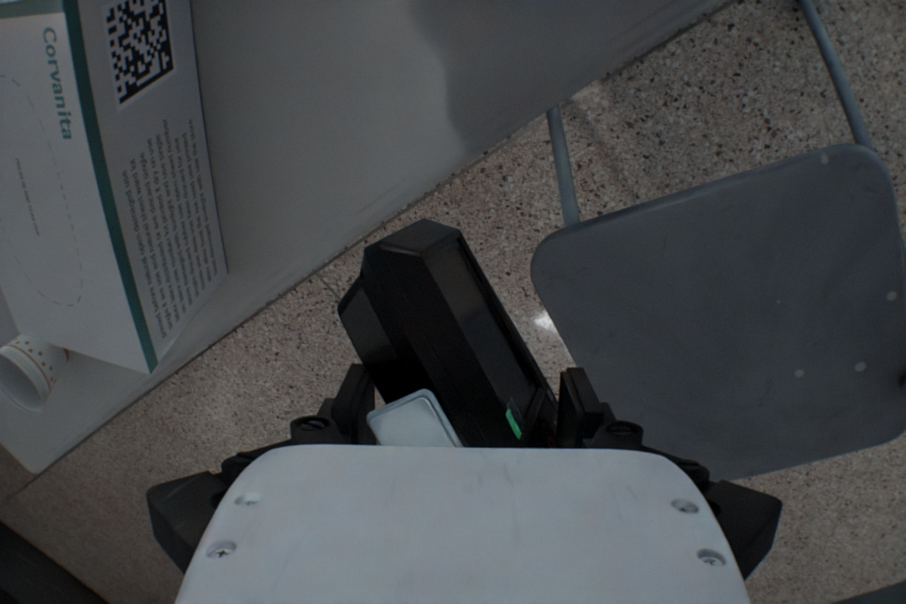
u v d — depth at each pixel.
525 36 0.268
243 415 1.715
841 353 0.630
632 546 0.109
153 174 0.298
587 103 1.028
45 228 0.285
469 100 0.291
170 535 0.144
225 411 1.729
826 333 0.623
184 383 1.712
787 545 1.482
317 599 0.094
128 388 0.489
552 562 0.103
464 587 0.097
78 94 0.236
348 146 0.320
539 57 0.271
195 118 0.323
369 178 0.327
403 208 1.230
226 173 0.347
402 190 0.327
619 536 0.112
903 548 1.394
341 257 1.331
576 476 0.136
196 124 0.325
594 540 0.110
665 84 0.974
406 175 0.321
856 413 0.666
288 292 1.422
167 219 0.316
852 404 0.661
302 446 0.154
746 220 0.584
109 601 3.105
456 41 0.277
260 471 0.140
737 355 0.669
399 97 0.298
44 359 0.443
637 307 0.670
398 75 0.292
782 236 0.581
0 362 0.447
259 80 0.311
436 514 0.119
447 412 0.201
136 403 1.842
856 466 1.285
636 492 0.129
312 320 1.449
